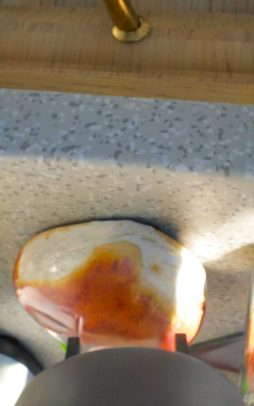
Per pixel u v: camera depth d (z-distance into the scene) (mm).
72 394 168
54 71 324
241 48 321
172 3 348
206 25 334
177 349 209
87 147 252
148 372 173
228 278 317
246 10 341
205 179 244
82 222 293
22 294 287
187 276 285
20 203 288
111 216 283
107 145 251
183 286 281
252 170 238
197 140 248
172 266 280
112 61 332
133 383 169
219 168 240
